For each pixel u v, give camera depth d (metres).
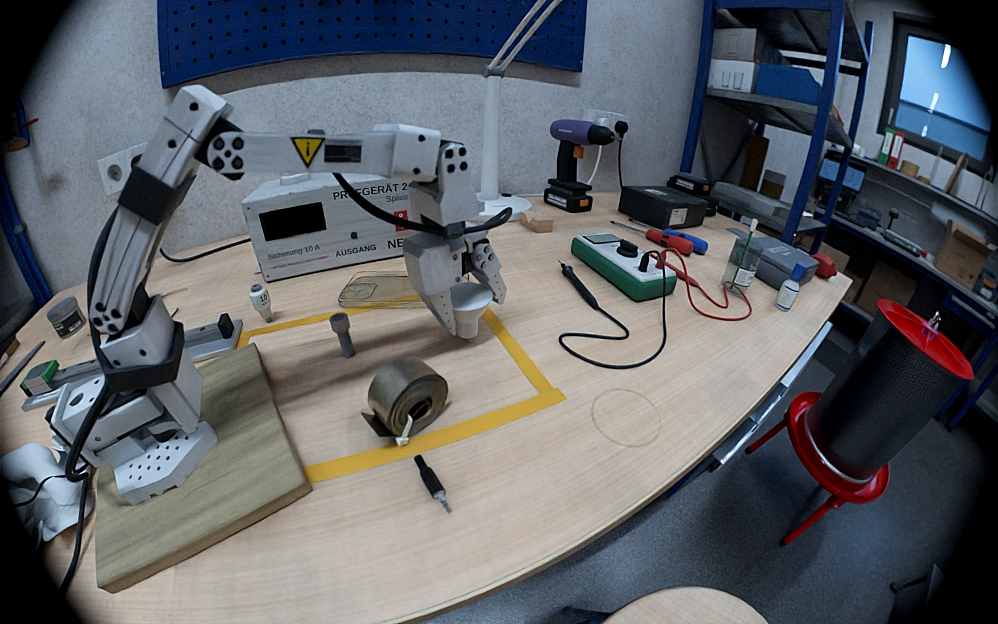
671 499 0.936
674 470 0.199
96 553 0.070
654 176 1.056
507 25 0.578
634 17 0.685
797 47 0.806
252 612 0.098
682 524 0.849
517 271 0.458
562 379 0.281
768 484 0.920
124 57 0.255
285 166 0.133
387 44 0.508
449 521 0.170
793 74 0.602
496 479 0.197
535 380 0.278
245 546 0.130
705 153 1.093
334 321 0.262
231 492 0.145
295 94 0.496
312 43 0.443
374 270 0.445
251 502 0.144
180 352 0.150
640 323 0.359
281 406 0.231
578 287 0.410
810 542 0.669
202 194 0.495
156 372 0.122
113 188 0.343
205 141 0.108
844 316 2.061
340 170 0.154
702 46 0.789
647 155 0.989
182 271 0.434
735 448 0.553
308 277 0.422
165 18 0.259
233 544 0.129
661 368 0.294
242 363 0.245
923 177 1.029
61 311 0.223
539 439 0.226
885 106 1.274
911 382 0.397
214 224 0.539
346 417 0.231
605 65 0.746
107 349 0.097
